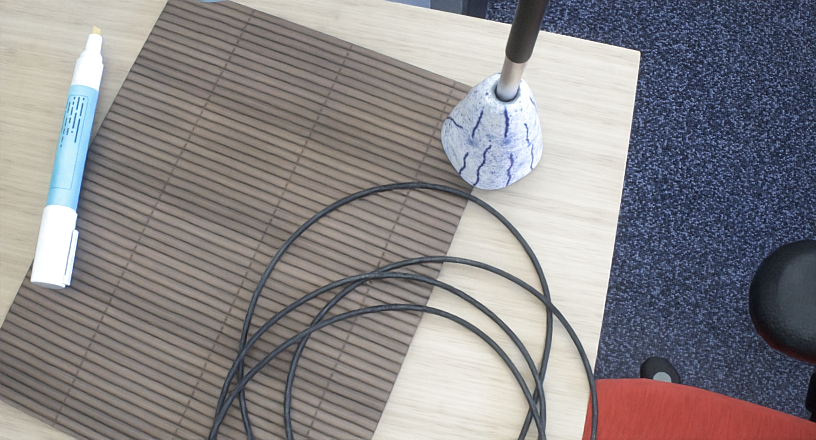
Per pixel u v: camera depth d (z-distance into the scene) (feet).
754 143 4.163
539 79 1.675
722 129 4.186
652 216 4.067
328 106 1.651
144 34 1.719
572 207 1.601
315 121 1.643
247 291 1.553
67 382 1.511
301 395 1.500
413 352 1.531
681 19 4.361
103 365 1.519
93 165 1.627
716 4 4.385
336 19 1.719
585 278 1.563
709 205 4.077
